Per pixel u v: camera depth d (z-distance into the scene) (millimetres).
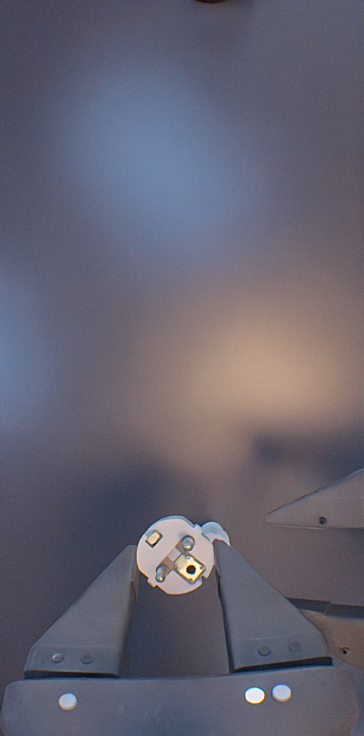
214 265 525
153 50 562
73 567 507
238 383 511
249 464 501
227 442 506
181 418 513
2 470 525
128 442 515
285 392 505
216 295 522
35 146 561
